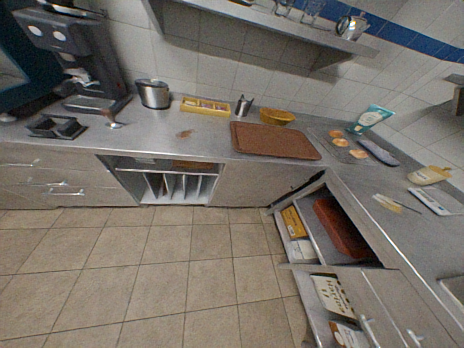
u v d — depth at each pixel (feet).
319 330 2.491
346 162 2.597
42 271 2.736
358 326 2.461
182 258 3.330
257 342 2.657
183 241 3.581
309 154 2.513
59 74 2.096
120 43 2.178
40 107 1.962
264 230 4.217
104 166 2.012
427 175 2.399
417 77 2.923
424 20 2.176
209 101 2.953
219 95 2.980
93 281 2.780
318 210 2.988
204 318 2.734
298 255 3.186
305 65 2.601
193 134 2.244
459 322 1.161
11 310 2.359
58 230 3.227
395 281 1.541
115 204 3.309
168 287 2.936
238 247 3.743
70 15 1.537
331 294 2.555
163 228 3.697
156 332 2.502
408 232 1.724
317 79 2.829
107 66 1.947
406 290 1.459
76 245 3.107
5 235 2.989
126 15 1.937
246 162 2.117
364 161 2.763
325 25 2.153
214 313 2.808
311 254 3.109
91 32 1.633
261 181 2.757
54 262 2.855
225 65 2.519
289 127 3.167
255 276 3.372
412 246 1.593
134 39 2.149
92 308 2.544
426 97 2.829
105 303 2.615
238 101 2.833
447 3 2.035
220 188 2.915
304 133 3.106
